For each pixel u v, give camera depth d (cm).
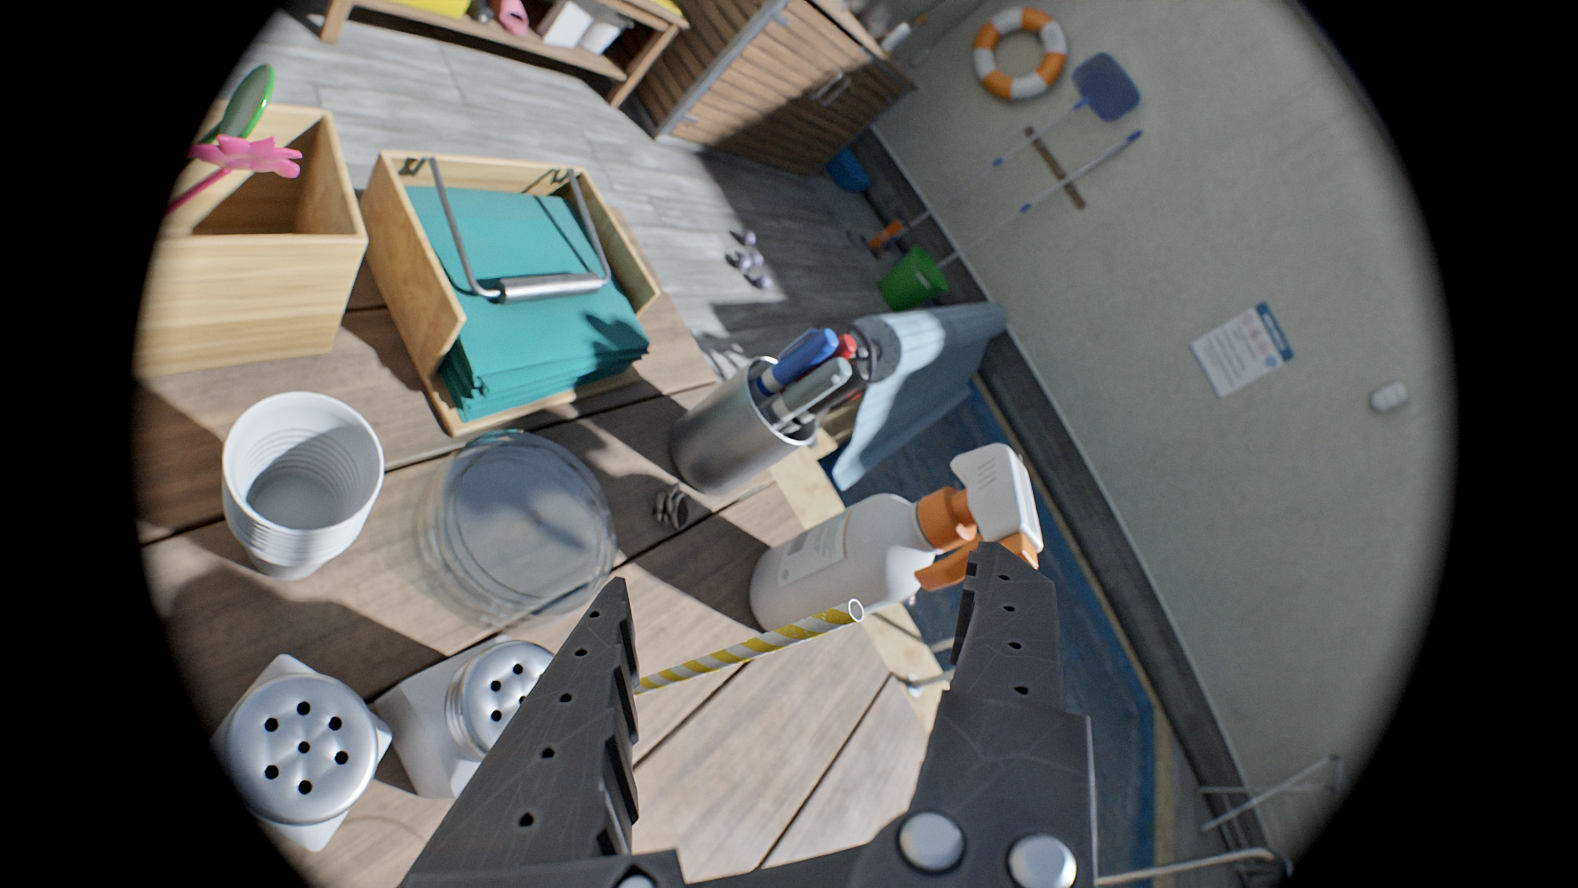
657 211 195.7
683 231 201.9
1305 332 284.9
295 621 18.9
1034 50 325.5
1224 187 291.1
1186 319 320.2
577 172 37.4
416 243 25.3
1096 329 349.8
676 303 177.9
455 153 136.1
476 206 31.3
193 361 18.8
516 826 5.4
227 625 16.8
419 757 17.4
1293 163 267.1
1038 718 5.7
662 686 18.3
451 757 15.9
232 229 22.3
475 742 14.6
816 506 180.3
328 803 11.0
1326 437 289.2
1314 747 317.9
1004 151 352.0
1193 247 308.6
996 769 5.1
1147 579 367.0
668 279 180.9
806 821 32.2
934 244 393.5
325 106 109.8
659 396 42.2
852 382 34.6
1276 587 319.8
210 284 16.5
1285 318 289.5
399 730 18.1
